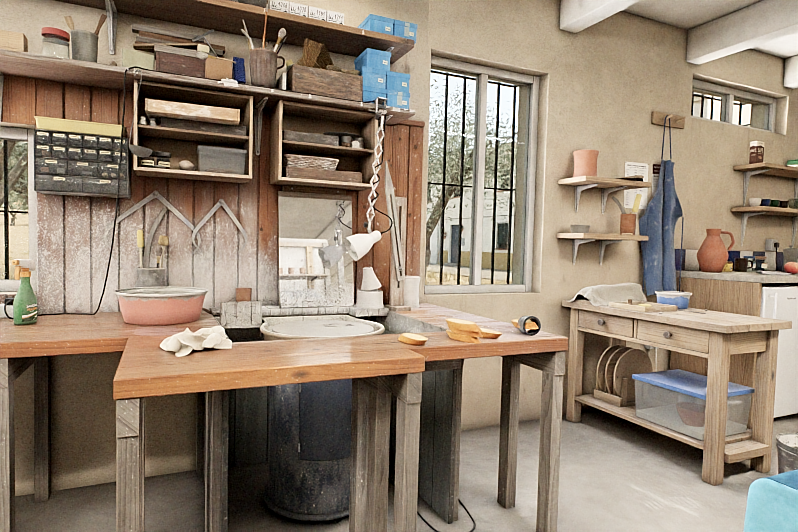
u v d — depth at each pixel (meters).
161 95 2.070
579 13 2.830
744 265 3.560
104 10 2.038
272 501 1.937
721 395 2.230
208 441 1.693
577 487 2.198
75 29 1.834
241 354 1.372
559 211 3.052
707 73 3.528
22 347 1.459
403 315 2.223
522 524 1.892
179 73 2.038
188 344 1.364
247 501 2.008
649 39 3.283
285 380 1.251
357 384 1.634
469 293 2.906
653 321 2.530
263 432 2.358
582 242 3.051
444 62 2.770
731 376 3.086
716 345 2.237
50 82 1.967
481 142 2.894
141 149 1.836
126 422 1.115
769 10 2.957
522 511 1.986
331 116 2.340
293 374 1.258
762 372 2.391
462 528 1.855
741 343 2.301
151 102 1.883
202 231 2.222
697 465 2.458
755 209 3.551
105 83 1.981
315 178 2.226
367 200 2.530
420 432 2.086
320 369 1.286
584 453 2.567
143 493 1.458
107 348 1.547
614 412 2.740
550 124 2.990
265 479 2.197
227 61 2.020
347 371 1.317
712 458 2.251
